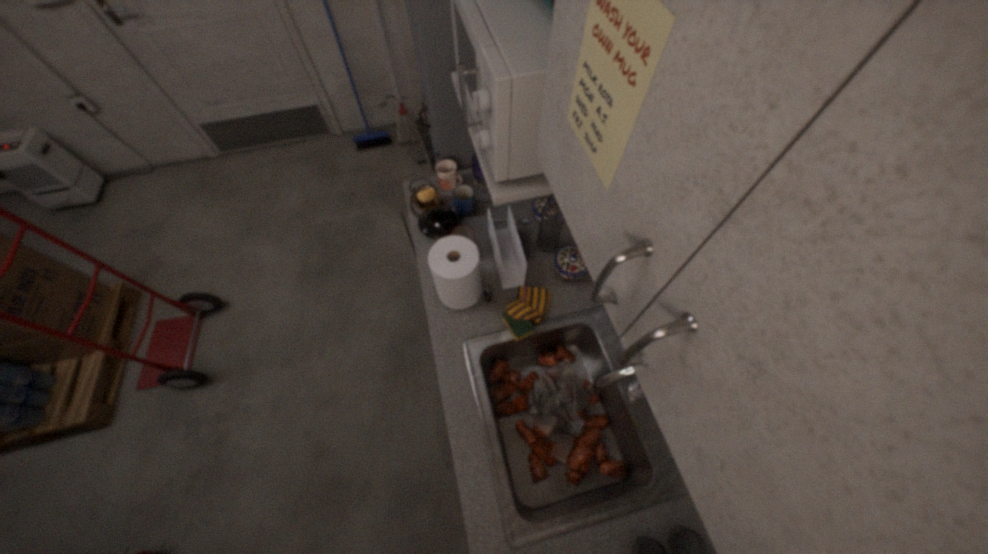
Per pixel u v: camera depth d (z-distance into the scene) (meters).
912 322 0.181
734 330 0.301
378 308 2.165
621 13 0.352
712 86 0.267
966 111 0.148
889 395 0.199
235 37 2.227
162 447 1.806
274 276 2.288
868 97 0.178
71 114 2.358
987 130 0.143
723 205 0.282
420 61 1.312
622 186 0.424
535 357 1.249
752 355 0.288
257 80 2.463
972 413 0.167
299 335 2.088
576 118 0.501
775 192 0.237
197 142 2.720
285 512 1.661
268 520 1.647
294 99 2.631
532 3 0.763
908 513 0.202
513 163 0.816
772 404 0.279
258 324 2.127
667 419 0.443
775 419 0.280
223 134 2.718
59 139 2.467
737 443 0.328
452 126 1.301
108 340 1.959
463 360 1.076
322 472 1.739
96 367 1.874
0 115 2.267
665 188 0.347
